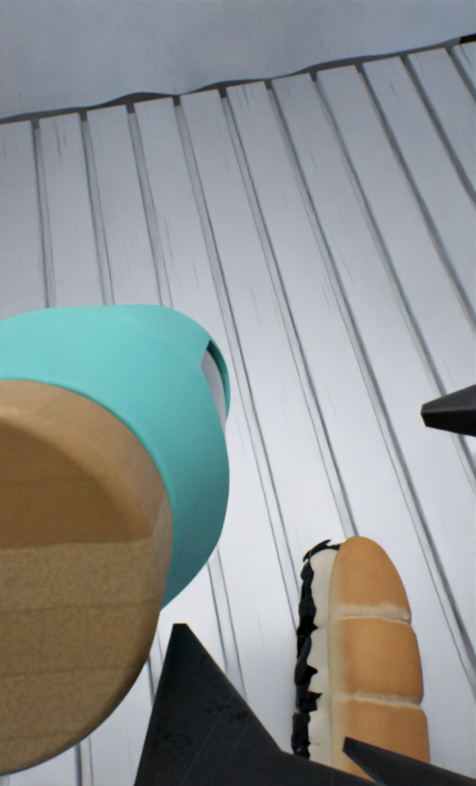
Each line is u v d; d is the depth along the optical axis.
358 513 0.524
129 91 0.774
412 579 0.498
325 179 0.699
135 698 0.468
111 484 0.091
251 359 0.596
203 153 0.725
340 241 0.657
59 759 0.453
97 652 0.093
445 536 0.512
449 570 0.500
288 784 0.079
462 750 0.445
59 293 0.641
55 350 0.127
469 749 0.445
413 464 0.542
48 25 0.690
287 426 0.563
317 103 0.755
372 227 0.680
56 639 0.093
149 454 0.117
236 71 0.772
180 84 0.764
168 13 0.696
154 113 0.759
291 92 0.766
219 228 0.673
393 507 0.525
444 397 0.153
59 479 0.090
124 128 0.749
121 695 0.094
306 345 0.601
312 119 0.743
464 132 0.722
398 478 0.538
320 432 0.572
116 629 0.093
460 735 0.449
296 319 0.615
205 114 0.755
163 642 0.484
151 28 0.710
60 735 0.094
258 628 0.486
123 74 0.756
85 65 0.729
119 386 0.123
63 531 0.091
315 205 0.682
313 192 0.690
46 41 0.703
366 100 0.754
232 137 0.752
